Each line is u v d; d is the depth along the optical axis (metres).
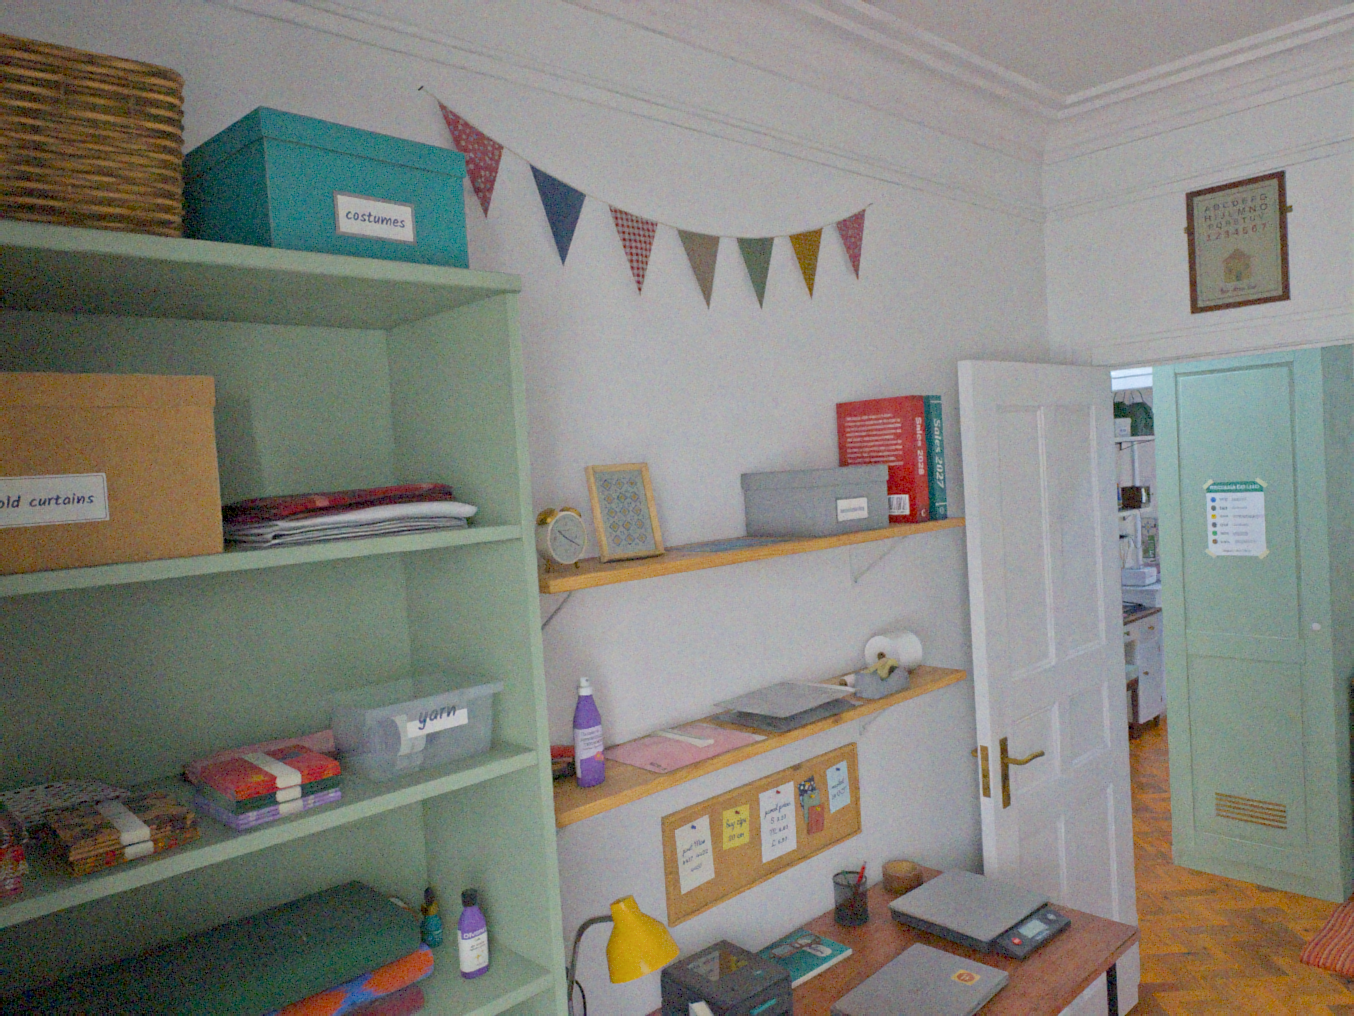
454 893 1.591
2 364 1.254
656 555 1.859
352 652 1.568
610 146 1.990
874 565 2.590
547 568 1.672
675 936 2.081
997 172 3.066
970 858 2.898
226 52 1.478
